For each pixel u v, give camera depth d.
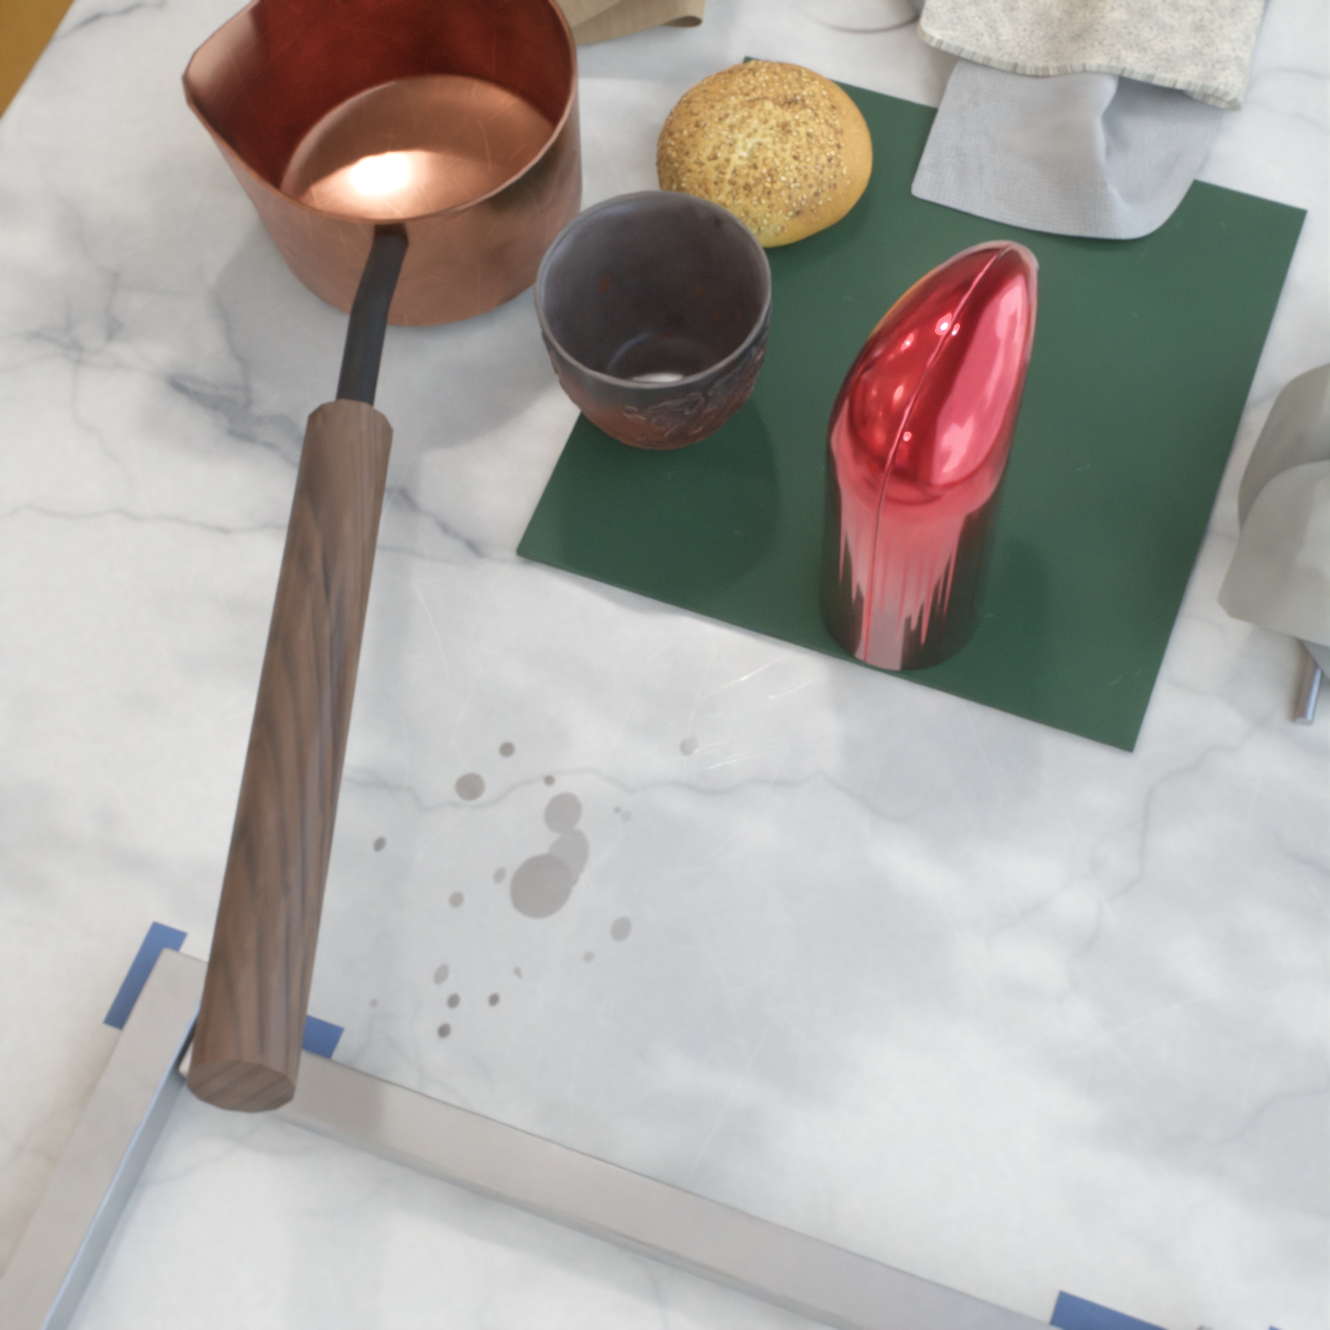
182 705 0.753
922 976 0.706
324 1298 0.670
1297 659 0.748
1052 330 0.800
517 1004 0.706
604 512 0.775
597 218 0.747
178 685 0.757
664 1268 0.671
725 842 0.727
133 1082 0.680
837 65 0.859
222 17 0.878
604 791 0.736
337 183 0.838
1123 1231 0.671
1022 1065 0.693
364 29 0.825
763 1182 0.680
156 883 0.727
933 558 0.678
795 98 0.805
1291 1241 0.668
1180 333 0.798
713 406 0.735
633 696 0.750
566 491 0.779
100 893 0.726
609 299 0.778
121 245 0.833
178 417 0.801
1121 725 0.735
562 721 0.747
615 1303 0.667
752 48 0.863
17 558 0.779
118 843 0.733
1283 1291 0.662
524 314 0.815
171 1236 0.679
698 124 0.801
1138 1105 0.687
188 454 0.794
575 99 0.766
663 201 0.747
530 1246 0.674
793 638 0.752
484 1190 0.670
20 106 0.862
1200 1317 0.660
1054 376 0.792
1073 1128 0.684
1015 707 0.739
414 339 0.812
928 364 0.640
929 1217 0.675
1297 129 0.839
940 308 0.646
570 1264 0.672
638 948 0.713
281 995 0.550
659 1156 0.685
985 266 0.656
